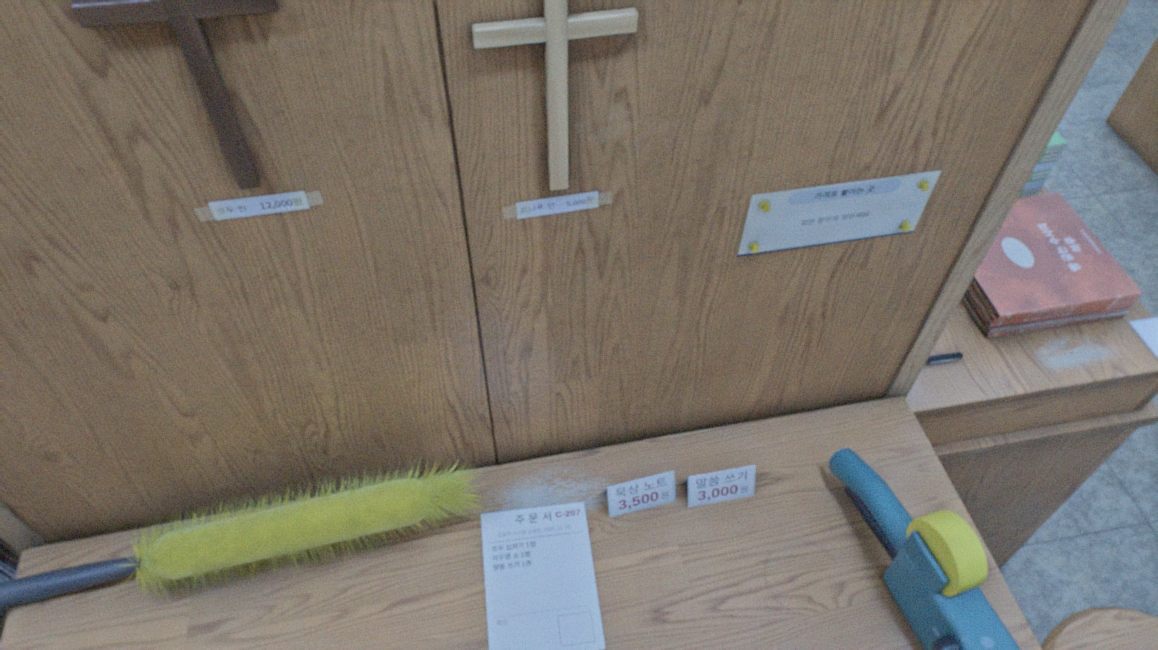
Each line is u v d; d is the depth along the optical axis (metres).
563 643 0.778
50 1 0.450
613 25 0.517
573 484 0.880
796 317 0.808
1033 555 1.690
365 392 0.762
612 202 0.642
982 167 0.697
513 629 0.785
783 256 0.734
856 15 0.557
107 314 0.627
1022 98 0.646
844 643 0.782
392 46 0.507
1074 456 1.283
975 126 0.659
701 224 0.681
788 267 0.747
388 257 0.639
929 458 0.905
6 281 0.585
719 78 0.573
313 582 0.813
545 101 0.559
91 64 0.480
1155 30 2.852
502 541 0.839
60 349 0.645
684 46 0.548
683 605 0.802
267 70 0.503
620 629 0.788
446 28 0.505
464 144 0.572
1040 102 0.650
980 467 1.246
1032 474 1.305
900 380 0.935
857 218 0.713
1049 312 1.129
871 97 0.614
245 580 0.814
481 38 0.505
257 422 0.764
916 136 0.654
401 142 0.561
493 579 0.815
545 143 0.586
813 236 0.720
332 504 0.784
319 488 0.871
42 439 0.722
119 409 0.712
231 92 0.509
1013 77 0.628
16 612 0.794
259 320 0.663
